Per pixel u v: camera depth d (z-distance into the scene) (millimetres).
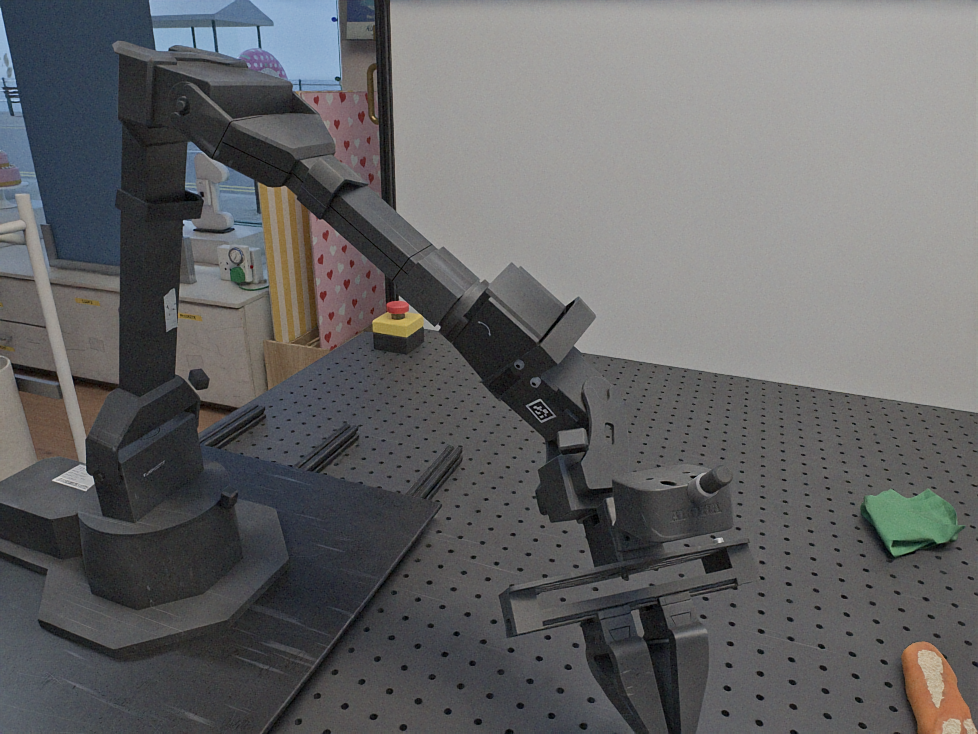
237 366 2353
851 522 750
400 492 792
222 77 407
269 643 539
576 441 388
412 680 541
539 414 435
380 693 528
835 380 1071
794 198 999
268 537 650
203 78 388
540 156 1110
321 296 2218
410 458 860
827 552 701
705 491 298
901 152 929
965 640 588
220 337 2330
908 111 909
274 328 2297
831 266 1014
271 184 415
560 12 1020
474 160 1152
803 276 1033
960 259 950
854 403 1037
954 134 900
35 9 2236
